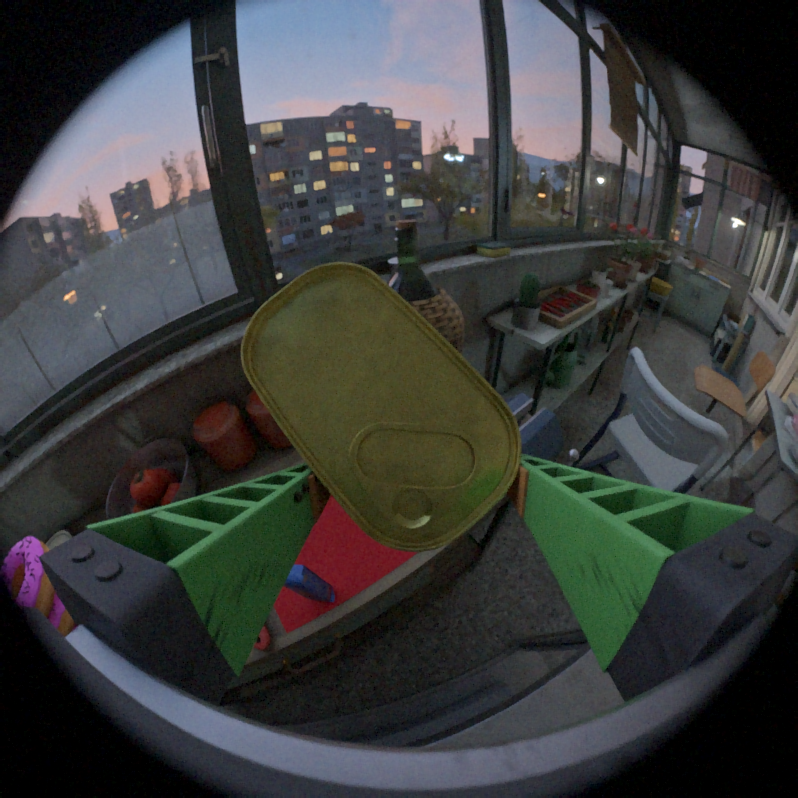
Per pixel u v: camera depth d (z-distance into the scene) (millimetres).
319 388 87
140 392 354
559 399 1174
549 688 231
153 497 329
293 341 91
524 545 1030
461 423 84
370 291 94
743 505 518
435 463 82
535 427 353
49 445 251
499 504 402
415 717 486
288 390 87
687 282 2298
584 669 238
